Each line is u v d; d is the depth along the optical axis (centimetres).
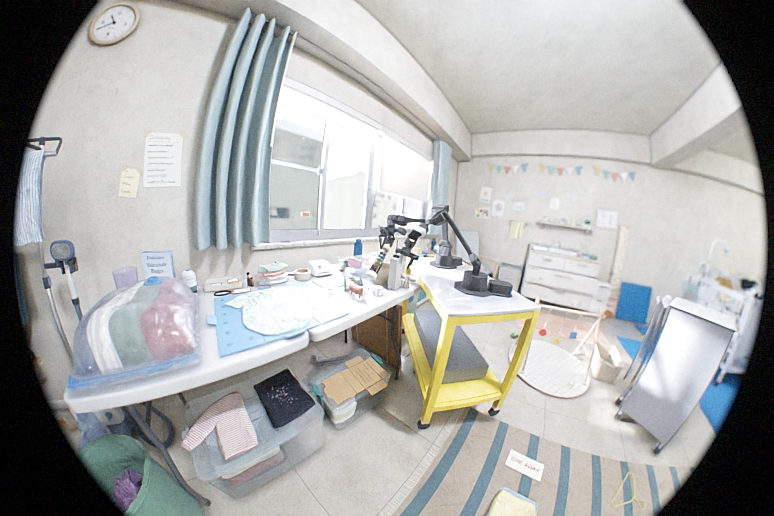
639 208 162.3
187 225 74.5
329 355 136.6
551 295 227.9
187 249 75.8
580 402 78.4
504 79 163.2
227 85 69.9
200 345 37.9
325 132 144.0
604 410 64.0
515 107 210.8
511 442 66.0
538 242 276.8
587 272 194.0
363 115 160.2
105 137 29.0
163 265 52.7
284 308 68.0
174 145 60.7
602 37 59.6
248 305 64.6
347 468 56.5
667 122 82.5
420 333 125.0
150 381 20.0
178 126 59.5
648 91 72.8
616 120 143.9
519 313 67.6
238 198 82.3
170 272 55.0
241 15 56.6
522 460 53.9
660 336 45.8
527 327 70.7
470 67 158.3
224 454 32.0
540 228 272.9
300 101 113.7
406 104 181.0
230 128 71.5
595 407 69.6
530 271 244.1
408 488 49.0
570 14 57.9
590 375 99.3
